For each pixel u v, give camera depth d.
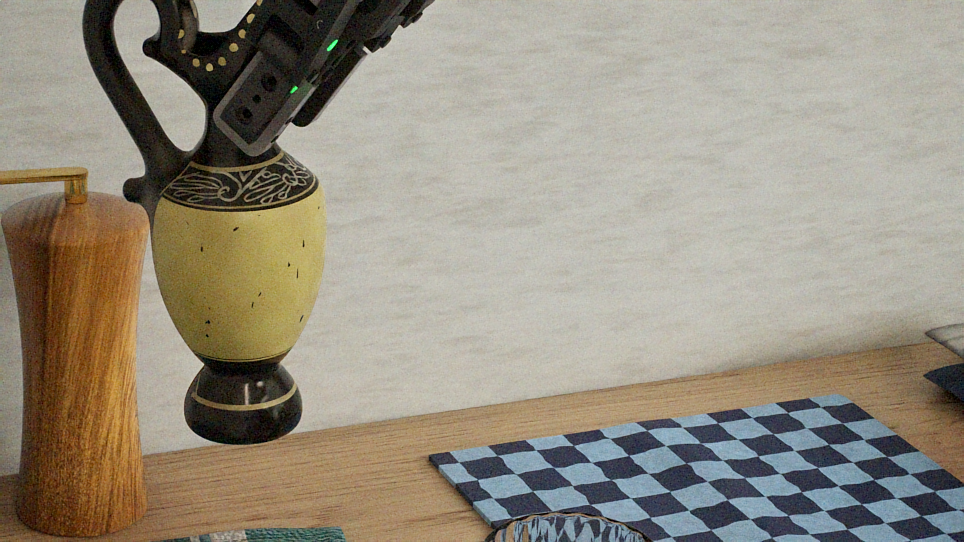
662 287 1.205
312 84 0.754
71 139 1.042
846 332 1.266
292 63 0.733
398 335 1.149
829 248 1.241
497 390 1.185
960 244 1.277
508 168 1.141
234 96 0.766
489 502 1.072
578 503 1.074
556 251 1.170
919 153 1.243
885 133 1.228
